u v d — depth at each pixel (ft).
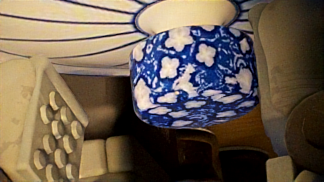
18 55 0.662
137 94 0.524
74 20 0.555
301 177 0.379
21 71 0.473
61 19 0.555
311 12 0.430
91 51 0.611
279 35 0.426
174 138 1.530
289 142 0.390
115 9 0.539
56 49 0.615
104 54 0.618
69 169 0.480
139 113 0.533
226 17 0.556
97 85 1.215
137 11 0.542
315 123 0.389
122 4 0.533
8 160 0.442
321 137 0.383
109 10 0.540
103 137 1.235
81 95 1.215
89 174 1.215
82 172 1.216
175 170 1.511
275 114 0.406
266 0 0.550
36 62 0.480
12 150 0.445
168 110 0.528
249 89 0.517
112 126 1.213
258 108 1.644
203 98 0.515
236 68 0.512
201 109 0.532
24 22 0.567
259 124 1.736
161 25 0.543
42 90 0.470
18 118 0.457
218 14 0.545
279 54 0.421
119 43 0.591
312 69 0.412
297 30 0.424
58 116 0.484
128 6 0.535
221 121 0.559
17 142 0.448
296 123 0.394
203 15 0.538
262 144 1.868
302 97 0.404
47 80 0.479
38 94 0.466
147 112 0.529
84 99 1.212
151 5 0.536
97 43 0.591
